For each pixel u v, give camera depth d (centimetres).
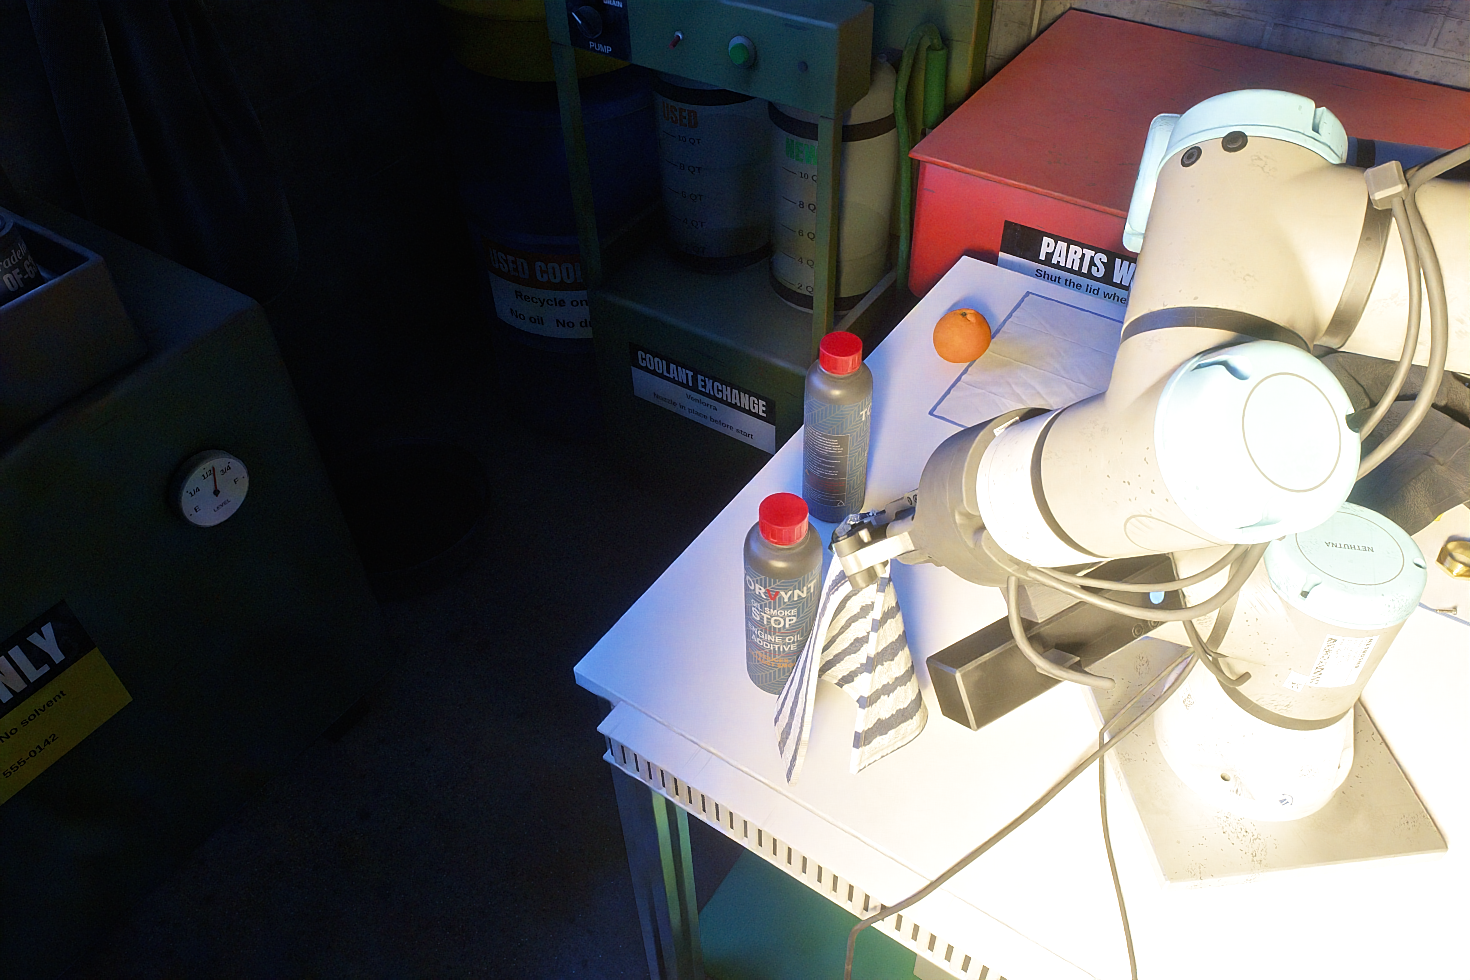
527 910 161.7
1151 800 76.5
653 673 87.1
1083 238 130.2
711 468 199.3
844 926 135.1
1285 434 33.9
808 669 68.9
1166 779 77.7
